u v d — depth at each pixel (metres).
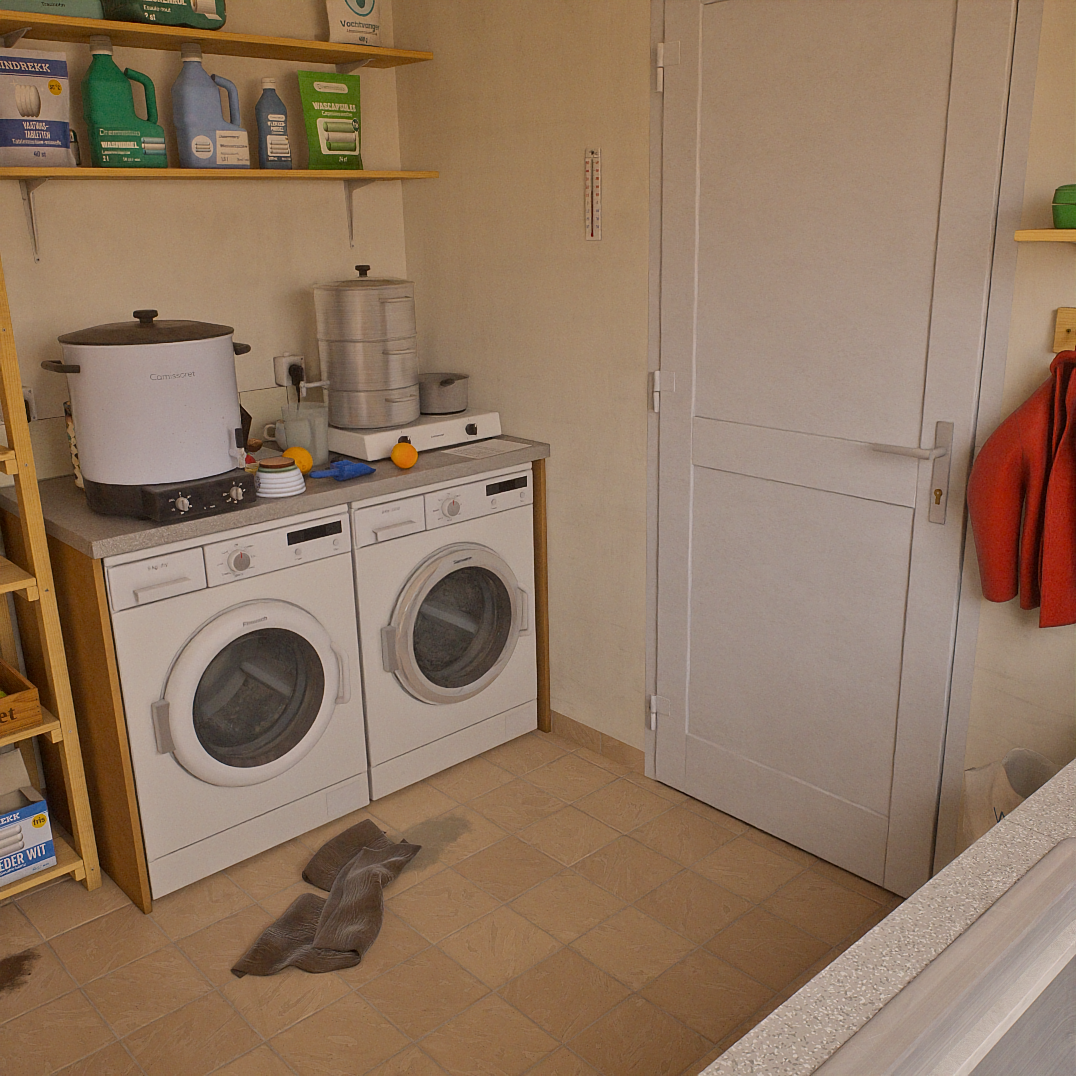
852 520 2.341
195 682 2.393
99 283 2.710
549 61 2.706
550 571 3.126
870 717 2.416
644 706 2.955
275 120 2.771
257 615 2.467
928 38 2.000
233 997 2.193
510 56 2.803
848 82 2.134
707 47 2.356
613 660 3.008
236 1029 2.107
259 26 2.857
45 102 2.389
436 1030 2.094
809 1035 0.844
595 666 3.069
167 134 2.750
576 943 2.333
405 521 2.761
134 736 2.368
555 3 2.651
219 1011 2.156
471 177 3.014
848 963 0.923
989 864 1.056
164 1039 2.085
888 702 2.373
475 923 2.405
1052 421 1.893
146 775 2.406
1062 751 2.103
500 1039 2.067
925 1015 0.859
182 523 2.305
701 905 2.451
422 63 3.065
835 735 2.498
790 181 2.276
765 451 2.460
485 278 3.062
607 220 2.677
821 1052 0.827
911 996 0.877
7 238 2.545
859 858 2.510
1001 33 1.894
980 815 2.035
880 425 2.243
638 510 2.812
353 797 2.827
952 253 2.043
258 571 2.492
